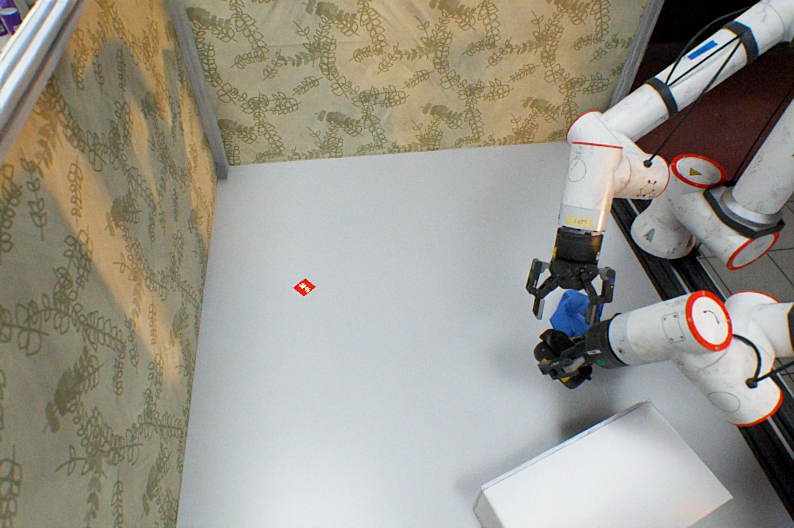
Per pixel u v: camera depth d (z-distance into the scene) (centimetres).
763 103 328.0
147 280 89.3
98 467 66.2
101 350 70.1
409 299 124.8
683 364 70.5
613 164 83.4
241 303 123.1
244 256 132.8
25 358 53.4
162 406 90.6
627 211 141.4
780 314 72.1
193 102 132.9
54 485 56.3
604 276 90.6
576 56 145.9
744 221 105.0
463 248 136.0
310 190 149.6
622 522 82.4
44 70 56.9
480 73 145.5
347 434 102.9
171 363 97.3
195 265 120.1
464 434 103.3
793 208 264.6
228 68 134.1
